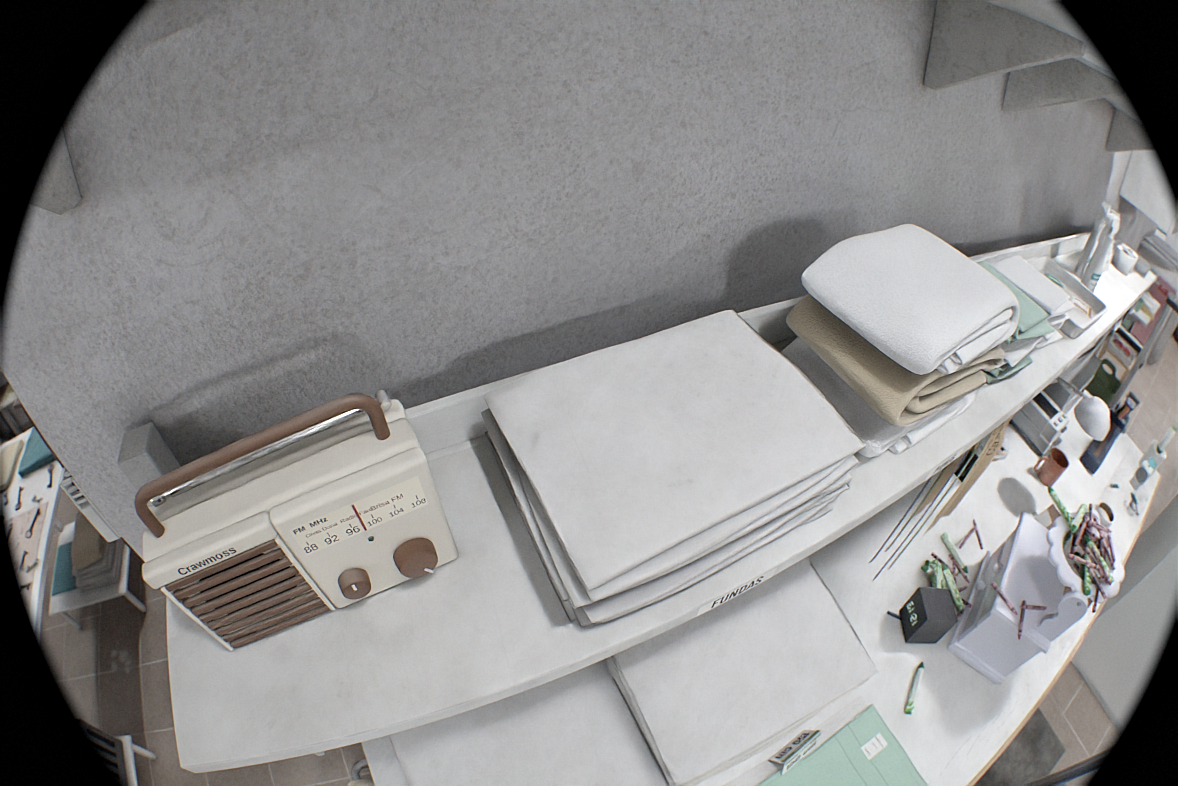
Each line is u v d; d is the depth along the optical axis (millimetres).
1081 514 724
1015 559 834
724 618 850
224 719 285
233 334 384
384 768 744
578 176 447
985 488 1202
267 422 455
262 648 334
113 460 376
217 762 259
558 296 525
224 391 410
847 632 831
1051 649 851
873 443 464
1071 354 648
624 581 332
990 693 810
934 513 1153
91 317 291
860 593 1014
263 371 421
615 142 438
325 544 314
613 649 369
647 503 359
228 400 418
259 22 239
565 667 353
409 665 343
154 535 257
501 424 410
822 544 437
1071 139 781
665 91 421
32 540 993
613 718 763
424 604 379
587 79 386
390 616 369
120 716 1282
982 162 684
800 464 381
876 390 436
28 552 958
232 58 246
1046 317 559
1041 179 817
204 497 286
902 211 673
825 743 789
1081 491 1177
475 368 537
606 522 349
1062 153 797
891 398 425
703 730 719
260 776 1309
